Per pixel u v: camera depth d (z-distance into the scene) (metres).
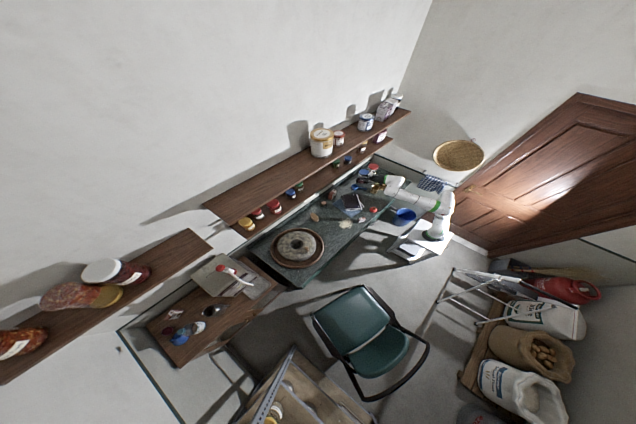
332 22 0.781
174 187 0.789
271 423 0.878
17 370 0.643
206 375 1.340
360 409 1.591
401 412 1.653
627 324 1.556
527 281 2.218
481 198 2.056
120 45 0.447
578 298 1.832
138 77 0.503
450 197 1.558
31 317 0.734
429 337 1.991
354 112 1.373
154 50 0.490
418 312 2.129
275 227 1.744
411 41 1.267
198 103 0.642
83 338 0.994
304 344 1.919
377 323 1.693
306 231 1.779
